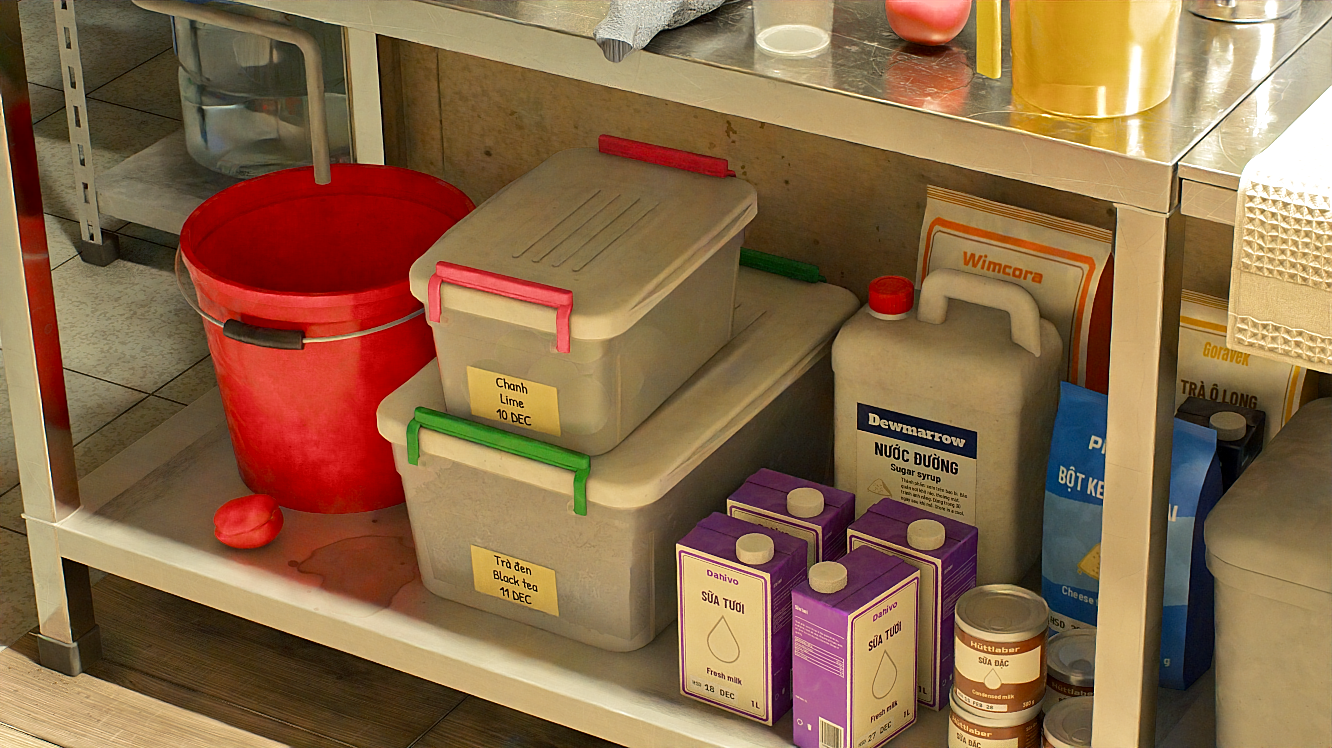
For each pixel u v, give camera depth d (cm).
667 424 290.8
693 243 287.8
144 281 395.7
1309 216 228.0
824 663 273.4
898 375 293.4
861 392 296.5
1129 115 239.6
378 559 307.7
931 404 293.2
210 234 318.4
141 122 435.9
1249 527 249.9
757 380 296.9
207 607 332.6
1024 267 303.4
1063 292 301.6
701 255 286.8
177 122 435.6
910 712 281.2
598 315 276.6
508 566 294.2
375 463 312.4
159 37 460.9
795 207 330.2
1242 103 241.0
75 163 394.2
